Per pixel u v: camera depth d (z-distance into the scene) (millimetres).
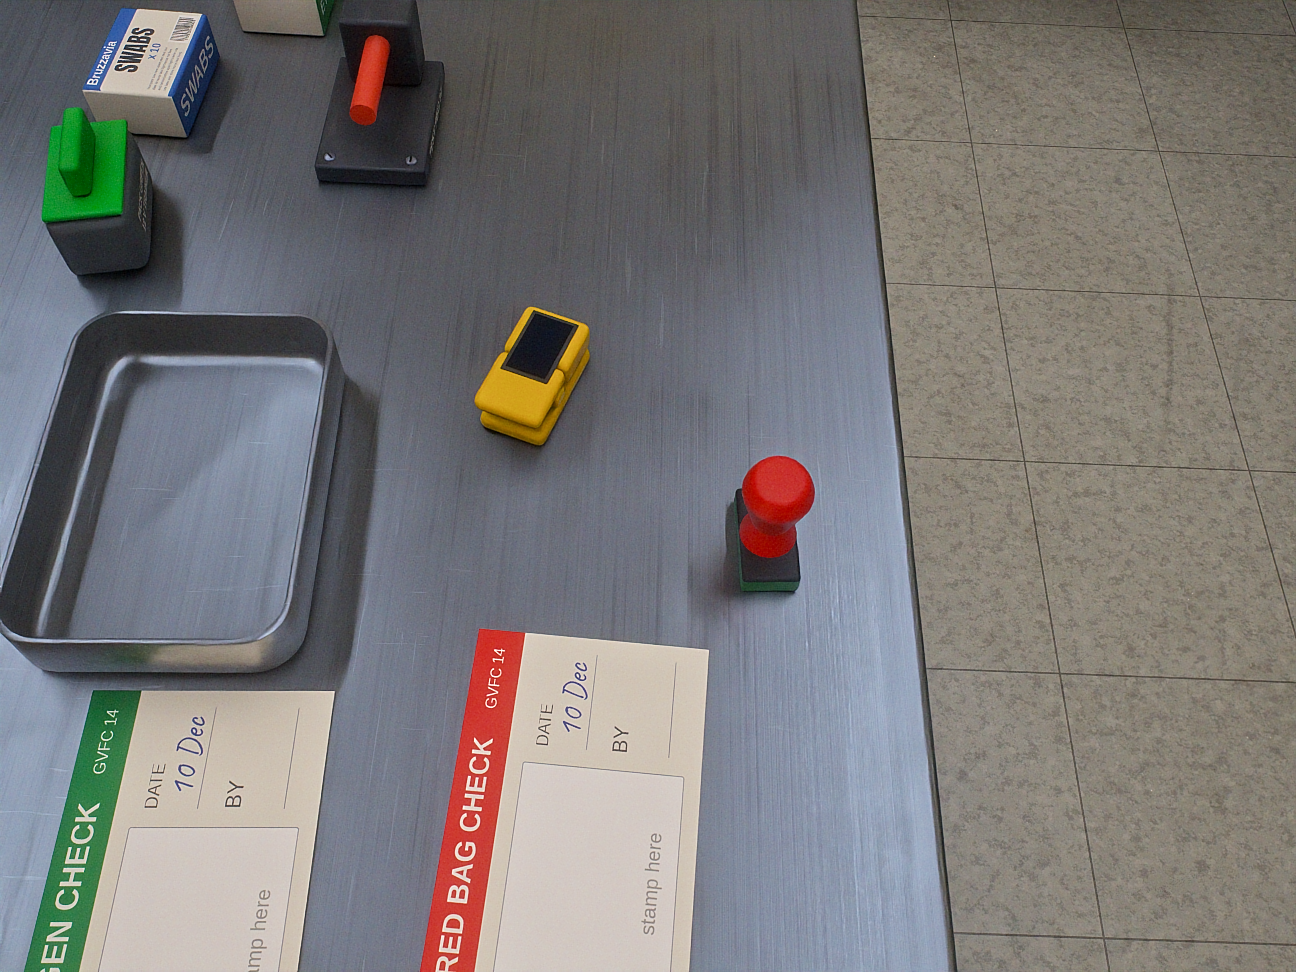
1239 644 1474
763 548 524
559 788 481
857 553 544
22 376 579
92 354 564
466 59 710
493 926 453
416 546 538
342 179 651
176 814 471
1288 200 1881
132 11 677
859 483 563
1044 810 1357
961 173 1888
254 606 517
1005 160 1906
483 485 556
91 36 709
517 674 506
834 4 748
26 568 503
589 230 642
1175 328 1736
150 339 574
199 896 455
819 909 461
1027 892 1309
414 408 577
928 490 1576
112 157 597
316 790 477
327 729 491
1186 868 1328
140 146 663
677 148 676
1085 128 1952
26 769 479
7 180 646
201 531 535
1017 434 1628
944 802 1358
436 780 482
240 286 613
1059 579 1513
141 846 464
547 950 449
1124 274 1788
